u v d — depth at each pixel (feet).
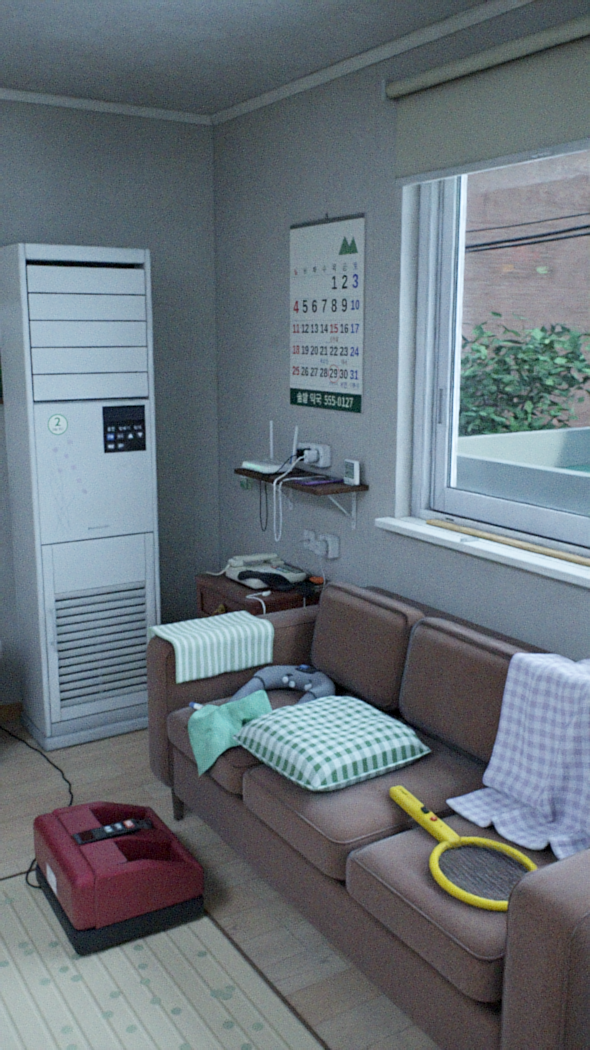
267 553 11.217
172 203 12.044
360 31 8.659
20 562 11.252
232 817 8.118
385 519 9.747
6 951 7.535
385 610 8.771
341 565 10.752
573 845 6.316
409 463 9.782
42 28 8.581
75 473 10.753
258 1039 6.604
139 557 11.360
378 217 9.506
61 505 10.732
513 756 7.117
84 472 10.808
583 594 7.773
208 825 8.576
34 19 8.332
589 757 6.569
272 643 9.461
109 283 10.584
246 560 11.003
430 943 5.723
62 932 7.773
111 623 11.348
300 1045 6.549
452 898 5.856
